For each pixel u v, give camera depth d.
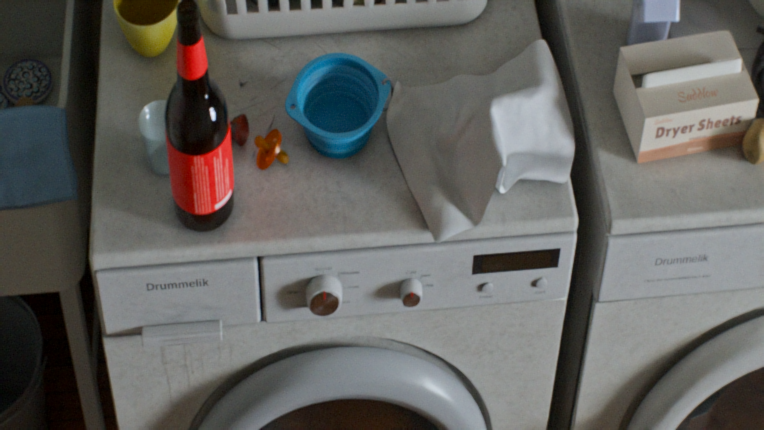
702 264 1.895
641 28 1.979
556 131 1.897
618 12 2.052
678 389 2.017
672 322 1.975
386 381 1.926
